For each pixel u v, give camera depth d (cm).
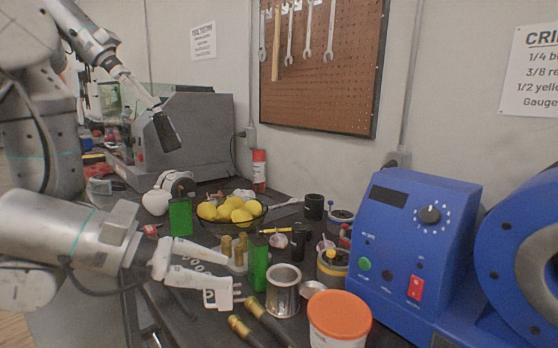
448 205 48.2
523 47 64.0
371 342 53.7
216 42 161.3
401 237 51.1
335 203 112.7
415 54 79.6
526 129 66.0
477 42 70.5
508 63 66.4
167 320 57.6
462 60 73.5
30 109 39.9
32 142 45.3
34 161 46.3
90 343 155.7
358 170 102.3
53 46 38.3
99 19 362.0
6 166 508.6
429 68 79.6
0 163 528.1
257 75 137.8
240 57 146.1
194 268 75.1
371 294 57.4
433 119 80.8
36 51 37.0
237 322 54.8
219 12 154.5
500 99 68.5
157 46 228.7
